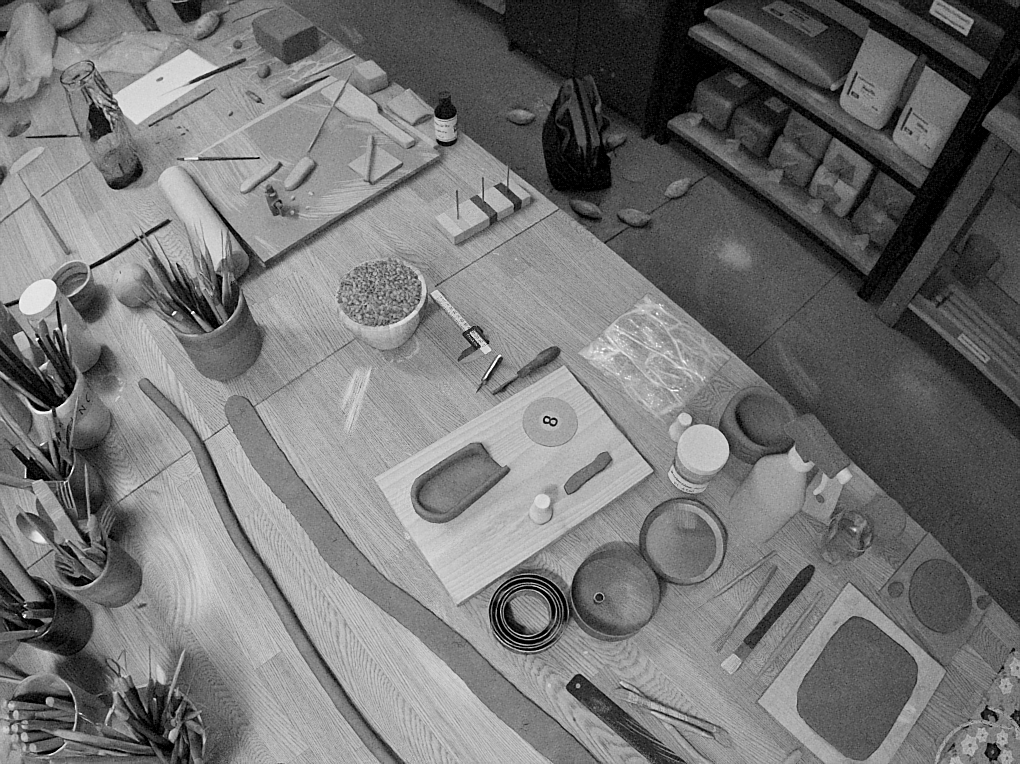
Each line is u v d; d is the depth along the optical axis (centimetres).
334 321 112.4
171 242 121.6
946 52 148.0
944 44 147.4
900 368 205.8
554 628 87.9
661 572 91.8
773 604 89.4
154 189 129.2
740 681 84.1
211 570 90.6
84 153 136.2
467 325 111.9
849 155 203.0
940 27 151.1
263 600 88.8
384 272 103.8
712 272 223.7
